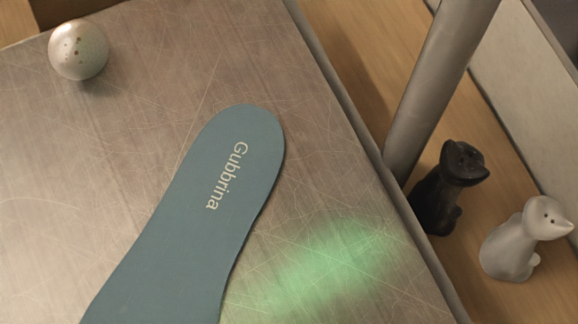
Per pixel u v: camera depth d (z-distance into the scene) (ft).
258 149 1.764
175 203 1.704
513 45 2.099
